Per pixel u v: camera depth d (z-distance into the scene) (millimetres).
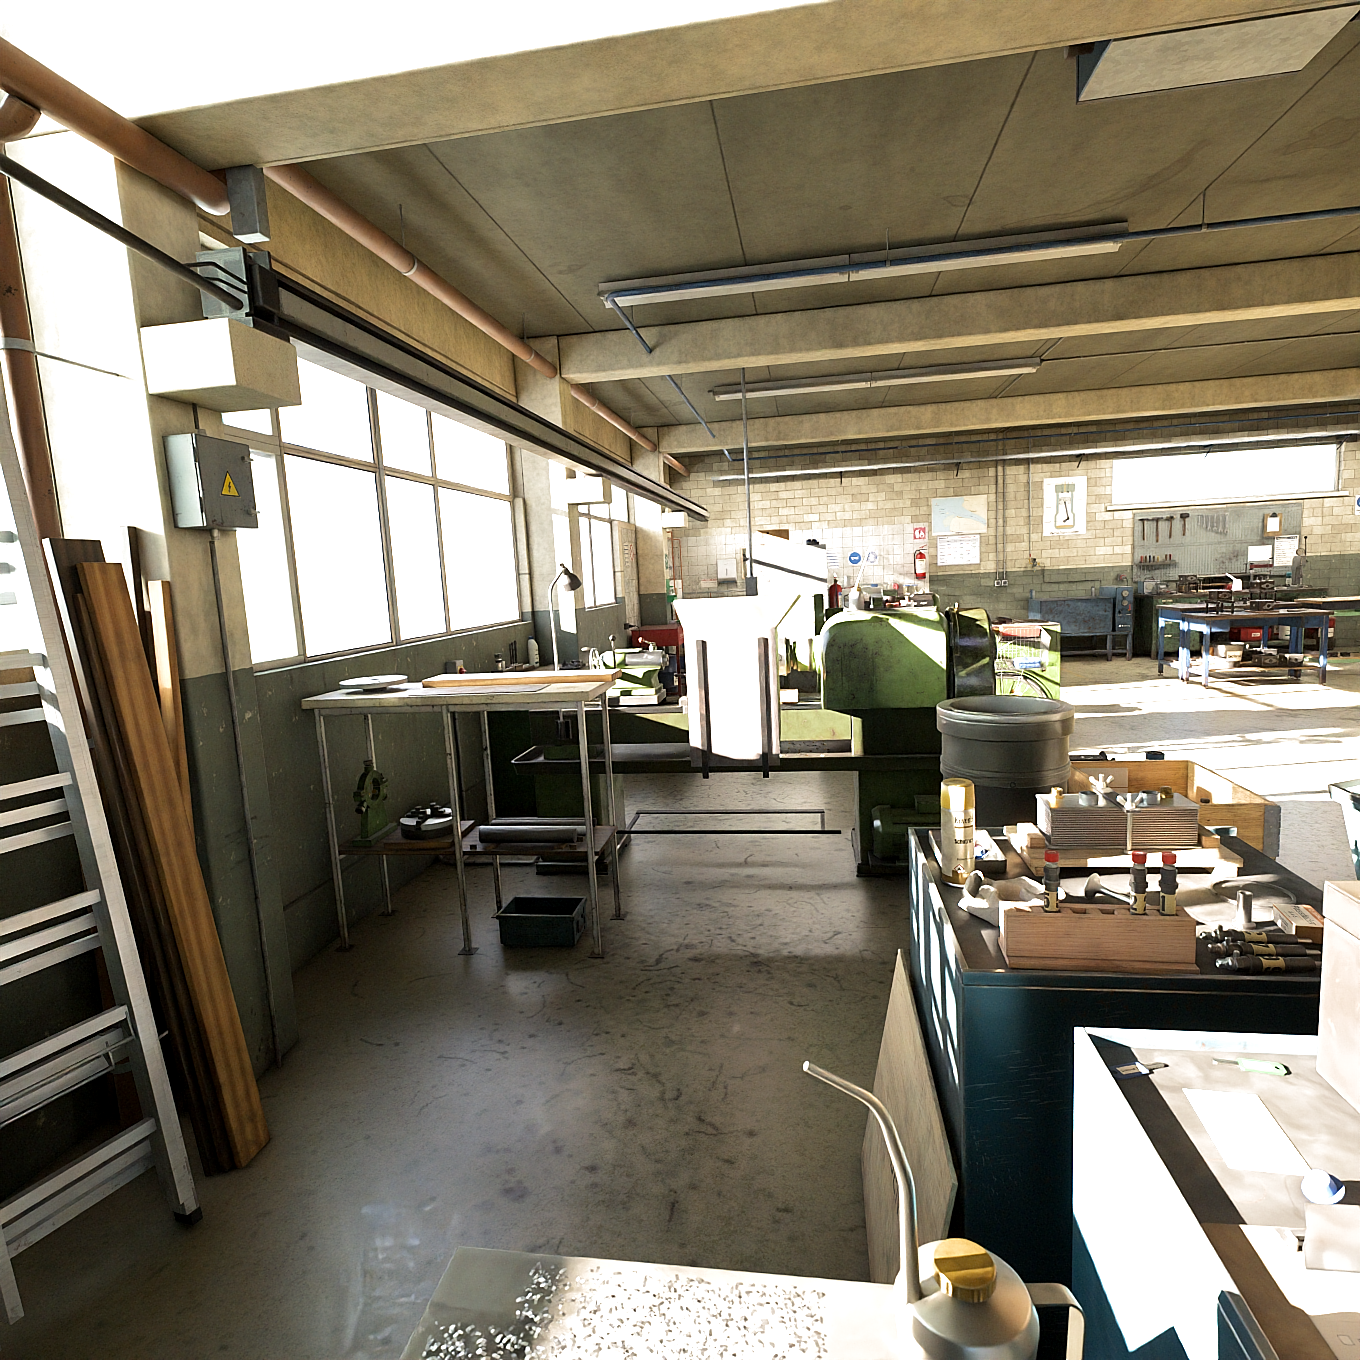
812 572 9199
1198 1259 725
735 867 4307
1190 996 1213
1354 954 900
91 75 2188
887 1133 584
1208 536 11757
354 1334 1721
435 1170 2191
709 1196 2048
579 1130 2319
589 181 3765
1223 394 9022
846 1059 2584
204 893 2257
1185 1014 1218
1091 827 1695
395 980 3267
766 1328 740
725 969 3210
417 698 3318
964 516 12247
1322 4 1981
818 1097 2407
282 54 2098
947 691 3962
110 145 2107
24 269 2299
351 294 3979
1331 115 3536
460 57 2028
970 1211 1317
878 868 3893
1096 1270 1007
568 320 5767
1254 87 3286
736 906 3807
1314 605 9227
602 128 3326
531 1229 1974
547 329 5947
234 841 2573
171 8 2128
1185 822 1666
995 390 9006
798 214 4238
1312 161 3957
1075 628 11498
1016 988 1254
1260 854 1719
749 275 4895
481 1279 808
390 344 3189
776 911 3727
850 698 4034
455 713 4939
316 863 3560
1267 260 5313
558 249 4519
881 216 4318
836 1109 2349
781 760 3937
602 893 4051
